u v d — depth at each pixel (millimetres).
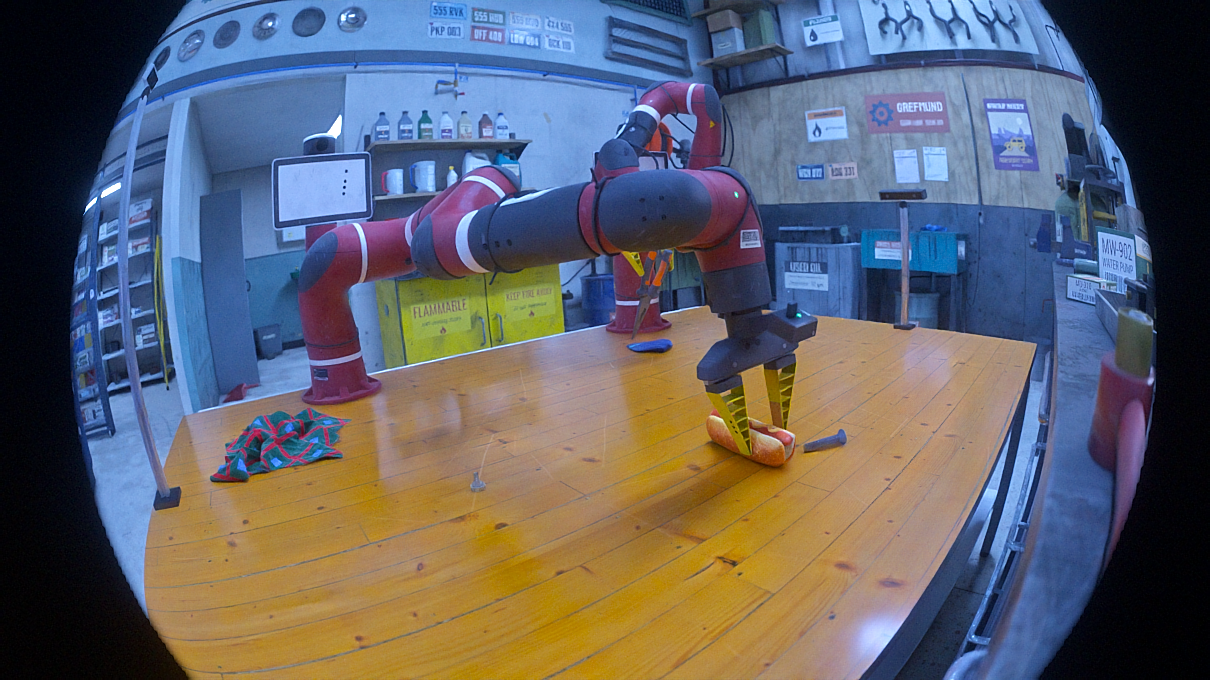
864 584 389
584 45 3903
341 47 2647
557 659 344
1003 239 3118
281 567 433
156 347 4369
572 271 4129
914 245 3226
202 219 3366
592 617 396
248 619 332
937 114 3306
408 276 2605
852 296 3703
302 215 983
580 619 394
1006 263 3136
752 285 609
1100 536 102
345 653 325
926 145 3472
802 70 4307
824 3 3856
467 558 488
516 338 3206
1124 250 528
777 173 4687
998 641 103
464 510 589
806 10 4013
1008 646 86
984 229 3239
